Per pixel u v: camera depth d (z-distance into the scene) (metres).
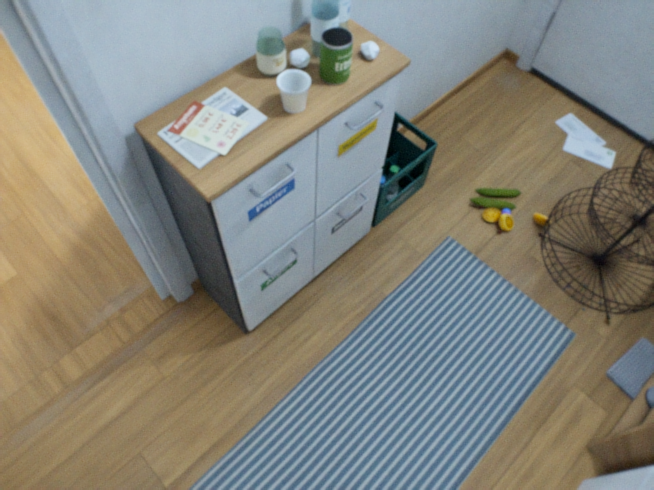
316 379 1.696
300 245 1.541
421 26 1.767
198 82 1.188
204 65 1.166
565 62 2.335
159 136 1.087
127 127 1.123
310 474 1.547
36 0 0.799
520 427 1.644
